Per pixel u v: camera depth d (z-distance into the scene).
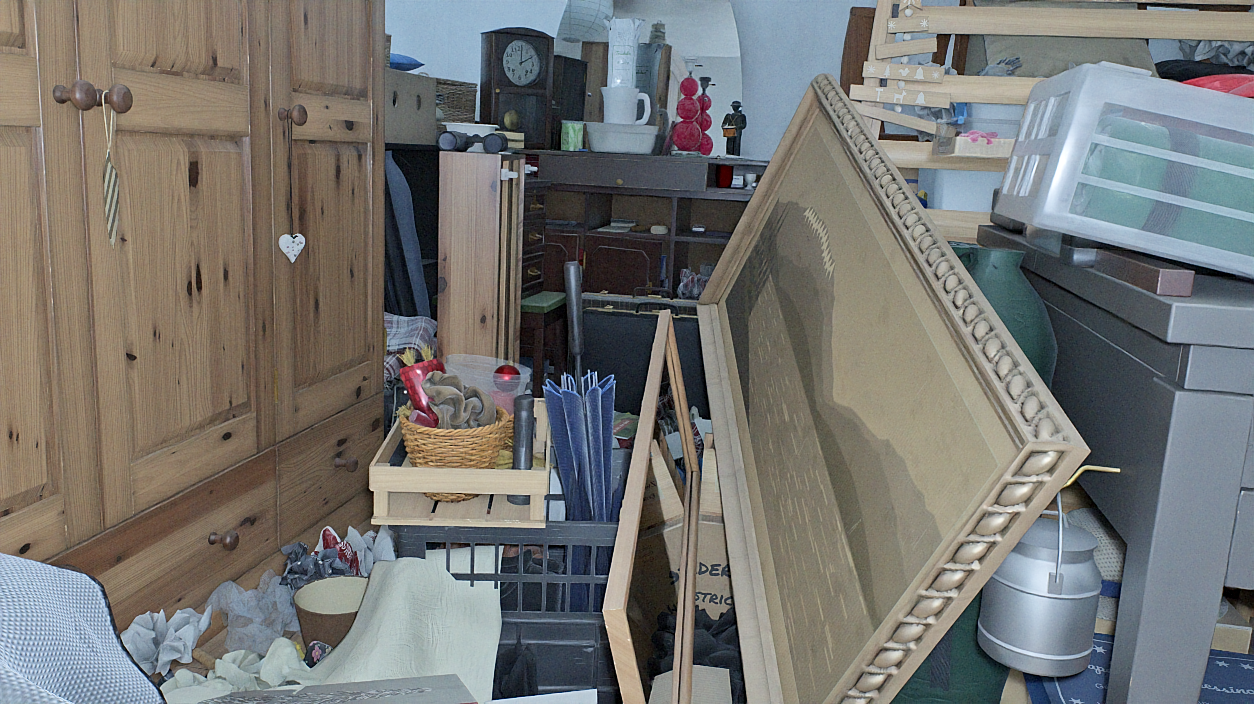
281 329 1.962
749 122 4.237
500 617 1.473
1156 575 0.912
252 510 1.914
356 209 2.238
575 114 4.305
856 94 2.047
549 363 4.090
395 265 3.088
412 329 2.837
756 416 1.839
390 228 3.075
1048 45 2.180
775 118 4.213
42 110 1.323
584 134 4.306
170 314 1.625
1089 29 1.967
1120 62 2.146
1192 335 0.852
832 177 1.894
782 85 4.184
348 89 2.158
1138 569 0.937
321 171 2.069
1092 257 1.132
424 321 2.909
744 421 1.893
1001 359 1.088
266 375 1.922
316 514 2.169
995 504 1.005
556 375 3.889
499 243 2.613
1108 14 1.957
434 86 3.593
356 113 2.195
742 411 1.924
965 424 1.157
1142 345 1.012
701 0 4.153
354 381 2.296
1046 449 0.960
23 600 0.352
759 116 4.225
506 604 1.552
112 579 1.537
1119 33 1.957
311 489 2.137
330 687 1.107
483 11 4.373
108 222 1.443
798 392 1.683
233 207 1.772
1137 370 1.021
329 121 2.080
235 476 1.846
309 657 1.591
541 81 4.000
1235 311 0.842
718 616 1.966
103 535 1.509
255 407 1.896
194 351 1.696
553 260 3.949
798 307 1.826
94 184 1.428
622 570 1.085
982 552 1.016
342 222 2.178
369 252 2.329
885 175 1.601
